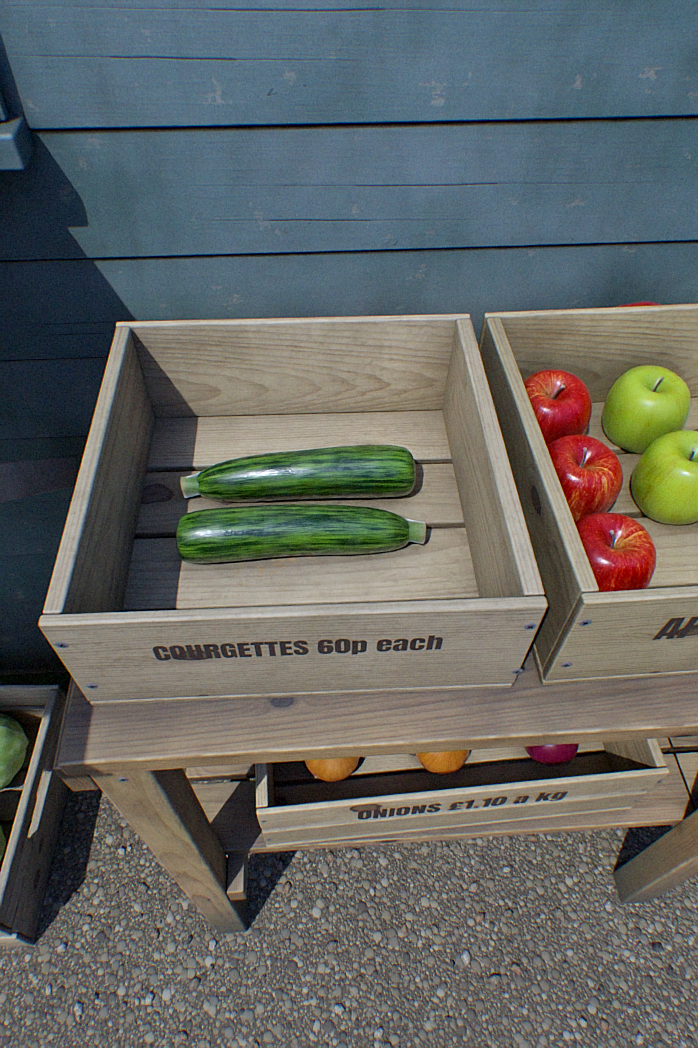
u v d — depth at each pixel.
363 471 0.598
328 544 0.567
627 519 0.539
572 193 0.681
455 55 0.582
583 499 0.570
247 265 0.719
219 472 0.606
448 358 0.655
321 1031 1.011
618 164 0.663
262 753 0.498
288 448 0.672
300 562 0.588
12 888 1.008
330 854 1.154
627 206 0.695
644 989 1.046
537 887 1.131
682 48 0.589
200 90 0.589
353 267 0.729
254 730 0.505
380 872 1.143
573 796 0.862
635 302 0.784
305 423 0.694
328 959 1.066
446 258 0.728
